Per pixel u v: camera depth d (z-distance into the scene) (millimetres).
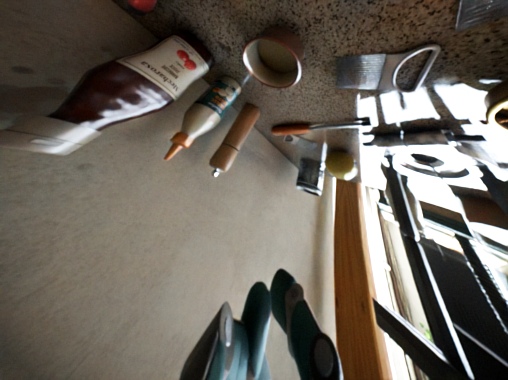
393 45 181
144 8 233
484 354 774
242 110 379
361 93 250
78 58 239
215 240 363
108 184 245
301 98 310
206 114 266
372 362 610
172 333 306
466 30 156
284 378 523
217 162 292
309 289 686
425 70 186
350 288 692
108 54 258
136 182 266
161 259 289
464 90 199
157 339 292
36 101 214
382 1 154
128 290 263
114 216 249
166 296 296
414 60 187
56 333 228
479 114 219
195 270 330
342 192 906
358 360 620
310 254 730
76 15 246
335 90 263
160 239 287
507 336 764
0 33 211
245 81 326
